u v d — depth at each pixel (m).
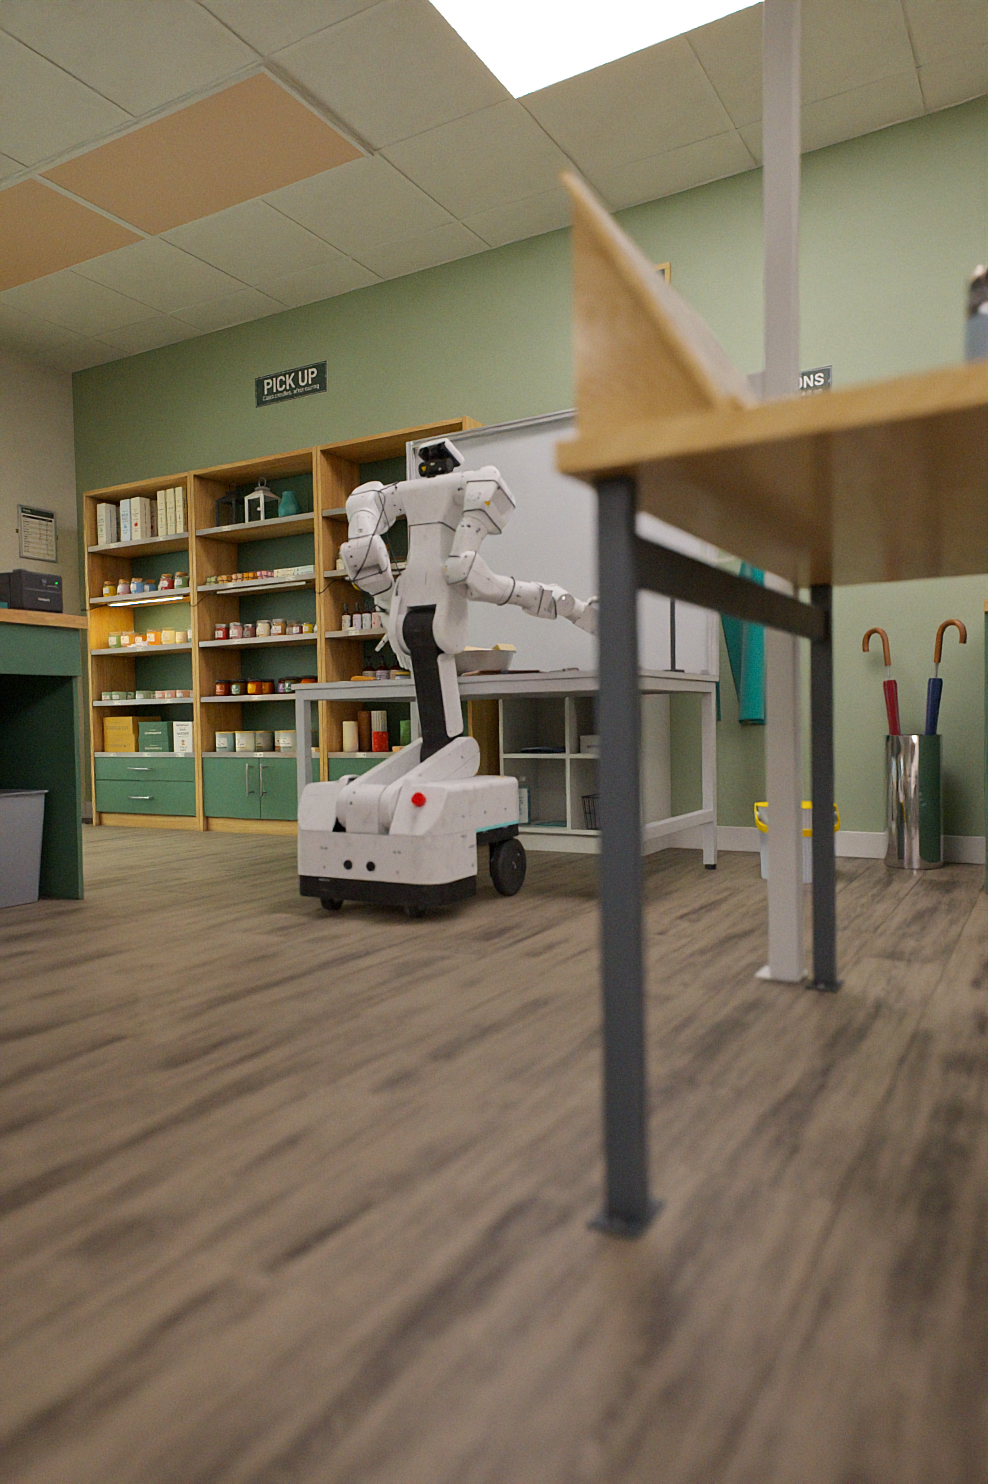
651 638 3.749
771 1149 1.275
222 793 5.155
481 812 2.925
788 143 2.025
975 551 1.637
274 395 5.289
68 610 6.079
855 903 2.918
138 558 5.853
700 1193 1.161
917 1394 0.820
